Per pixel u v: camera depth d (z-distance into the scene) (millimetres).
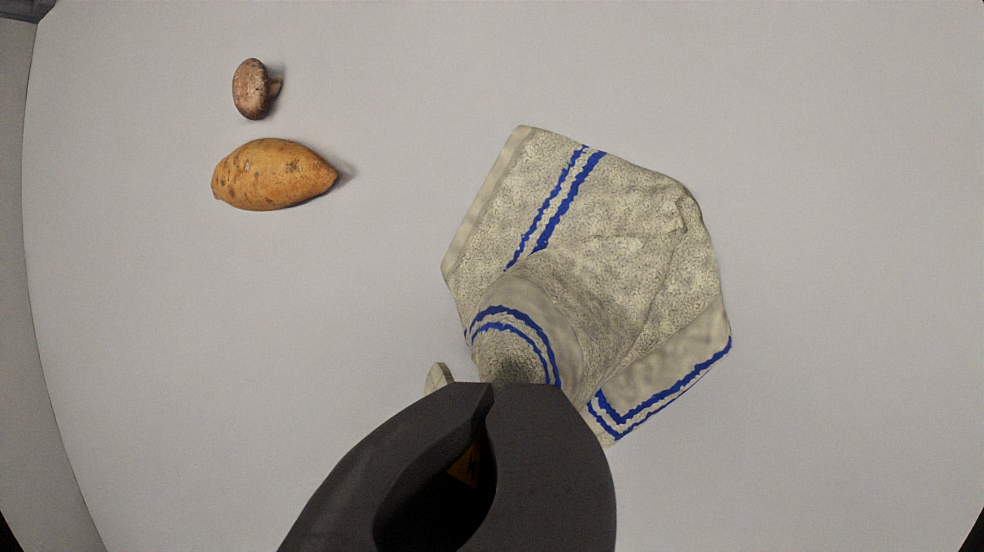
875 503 262
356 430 358
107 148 411
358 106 329
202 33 361
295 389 369
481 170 313
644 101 284
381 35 320
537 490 90
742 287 281
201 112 367
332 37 329
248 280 369
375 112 327
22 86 466
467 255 313
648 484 308
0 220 452
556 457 100
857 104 246
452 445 116
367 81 326
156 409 428
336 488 93
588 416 305
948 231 233
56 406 520
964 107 217
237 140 359
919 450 249
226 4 352
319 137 339
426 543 108
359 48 325
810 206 264
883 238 251
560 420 116
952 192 229
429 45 312
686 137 280
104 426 473
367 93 327
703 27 268
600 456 99
